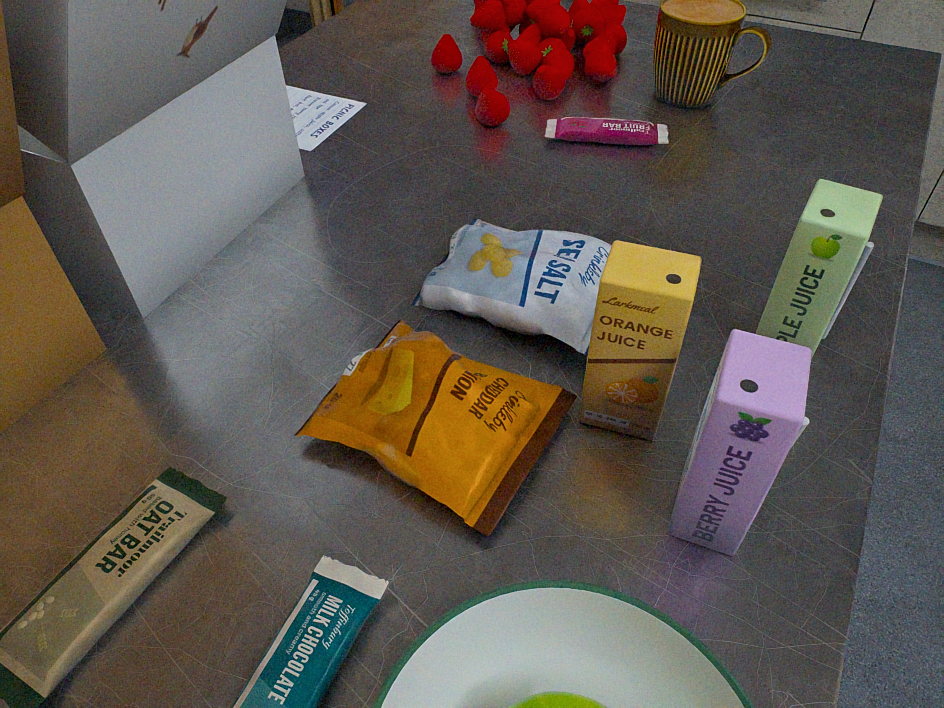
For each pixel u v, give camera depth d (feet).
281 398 1.567
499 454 1.352
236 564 1.296
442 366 1.446
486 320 1.671
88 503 1.392
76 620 1.171
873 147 2.223
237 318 1.747
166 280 1.786
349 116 2.425
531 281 1.651
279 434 1.499
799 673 1.145
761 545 1.300
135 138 1.570
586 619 1.067
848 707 3.851
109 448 1.483
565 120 2.300
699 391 1.555
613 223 1.981
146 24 1.347
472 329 1.703
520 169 2.179
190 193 1.770
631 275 1.223
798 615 1.210
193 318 1.750
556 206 2.042
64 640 1.151
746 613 1.214
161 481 1.391
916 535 4.543
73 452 1.478
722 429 1.072
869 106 2.400
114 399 1.575
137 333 1.718
